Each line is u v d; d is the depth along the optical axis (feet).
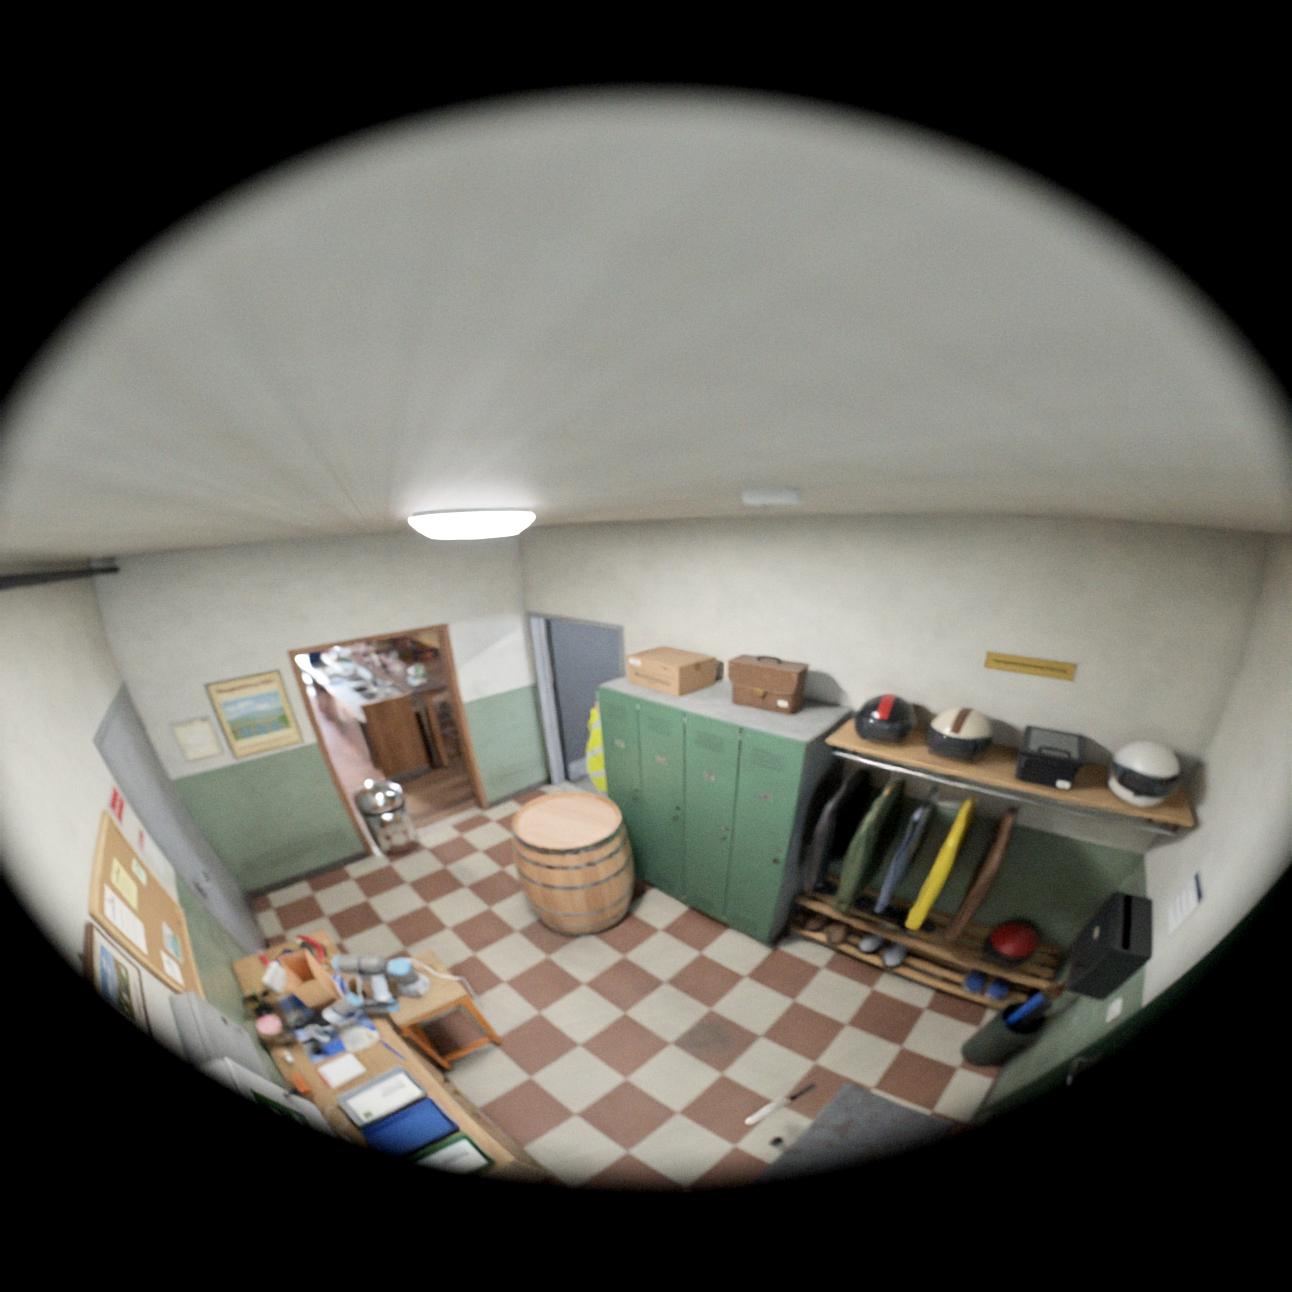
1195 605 3.773
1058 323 0.394
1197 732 3.938
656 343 0.583
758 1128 3.846
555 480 2.198
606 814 8.415
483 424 1.014
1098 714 4.758
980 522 5.211
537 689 13.096
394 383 0.668
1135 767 3.883
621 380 0.749
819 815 7.219
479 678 11.800
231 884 7.309
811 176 0.217
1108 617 4.484
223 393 0.564
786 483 2.499
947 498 3.131
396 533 9.539
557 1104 4.350
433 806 12.826
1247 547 3.228
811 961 7.177
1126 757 4.060
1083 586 4.602
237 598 7.554
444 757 15.151
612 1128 3.945
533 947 7.756
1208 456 0.853
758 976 6.933
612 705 8.363
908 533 5.853
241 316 0.352
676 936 8.070
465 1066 4.929
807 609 7.168
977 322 0.437
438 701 21.807
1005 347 0.498
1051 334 0.428
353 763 15.334
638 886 9.611
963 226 0.251
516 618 12.238
